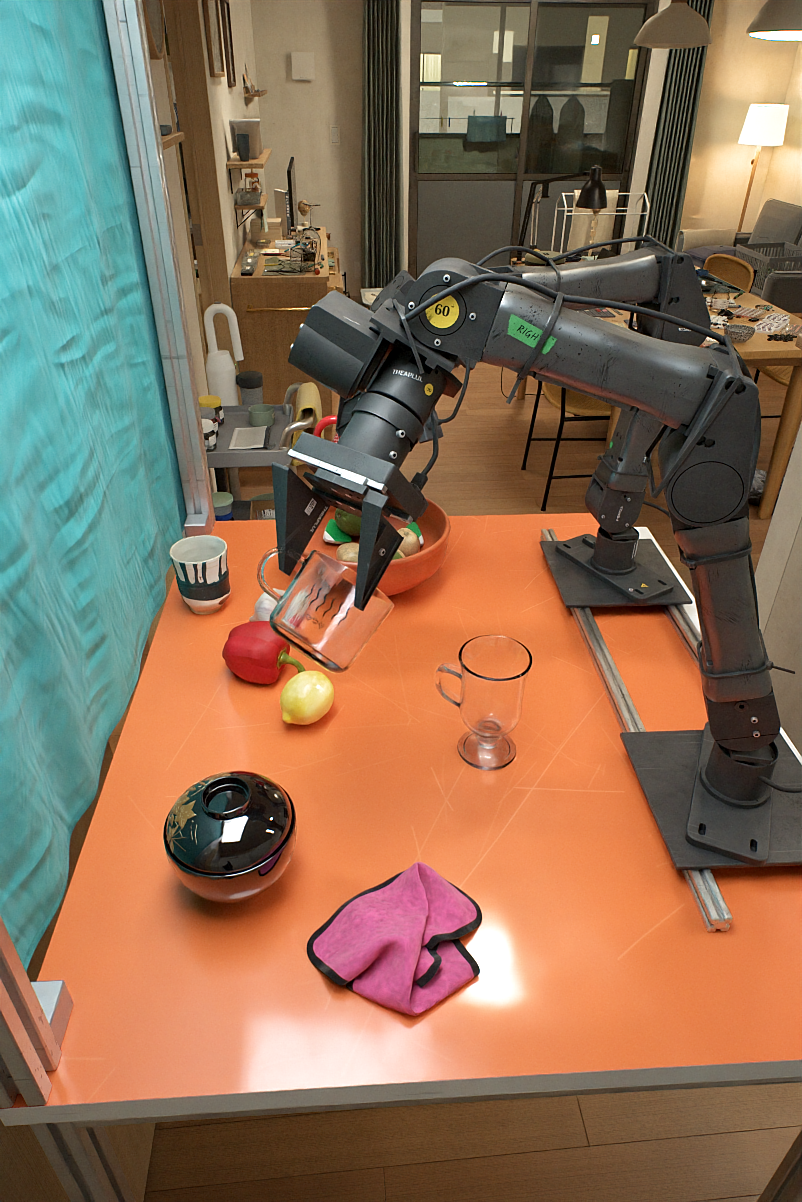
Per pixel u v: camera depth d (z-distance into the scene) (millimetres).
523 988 684
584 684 1026
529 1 5323
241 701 992
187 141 2927
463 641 1101
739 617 696
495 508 3300
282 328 3426
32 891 699
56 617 776
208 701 992
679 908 751
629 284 950
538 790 873
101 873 778
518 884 771
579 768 901
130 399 1038
